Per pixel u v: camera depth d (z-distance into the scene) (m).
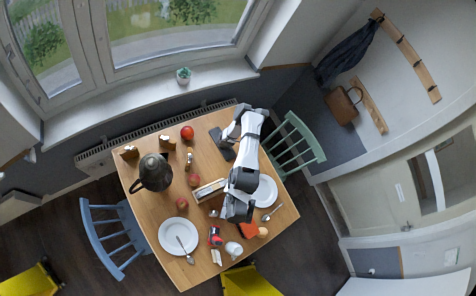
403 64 0.747
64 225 0.985
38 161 0.593
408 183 0.994
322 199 1.984
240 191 0.513
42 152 0.580
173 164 0.883
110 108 0.771
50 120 0.608
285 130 2.064
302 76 1.589
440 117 0.592
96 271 0.949
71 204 1.098
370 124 1.167
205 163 0.941
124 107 0.801
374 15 0.746
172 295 1.113
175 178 0.860
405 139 0.907
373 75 0.999
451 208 0.555
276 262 1.526
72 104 0.682
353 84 1.167
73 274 0.814
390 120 0.997
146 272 1.136
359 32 0.872
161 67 0.910
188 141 0.956
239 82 1.214
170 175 0.731
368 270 1.410
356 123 1.282
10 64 0.188
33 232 0.748
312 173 1.925
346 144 1.436
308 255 1.649
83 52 0.504
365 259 1.452
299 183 1.964
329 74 1.184
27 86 0.343
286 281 1.461
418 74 0.660
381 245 1.230
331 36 1.118
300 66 1.398
